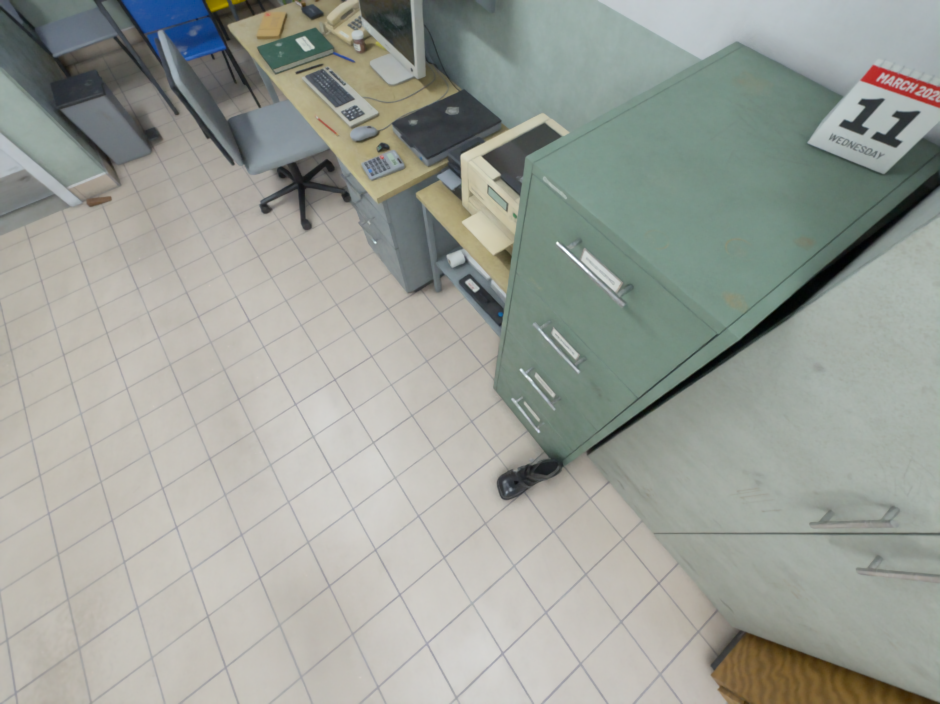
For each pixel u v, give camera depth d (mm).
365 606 1524
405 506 1682
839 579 849
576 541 1615
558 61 1345
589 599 1526
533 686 1413
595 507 1671
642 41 1082
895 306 499
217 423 1853
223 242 2340
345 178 1659
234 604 1533
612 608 1513
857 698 956
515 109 1655
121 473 1757
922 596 701
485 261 1394
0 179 2322
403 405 1880
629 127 772
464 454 1775
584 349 956
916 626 749
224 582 1566
